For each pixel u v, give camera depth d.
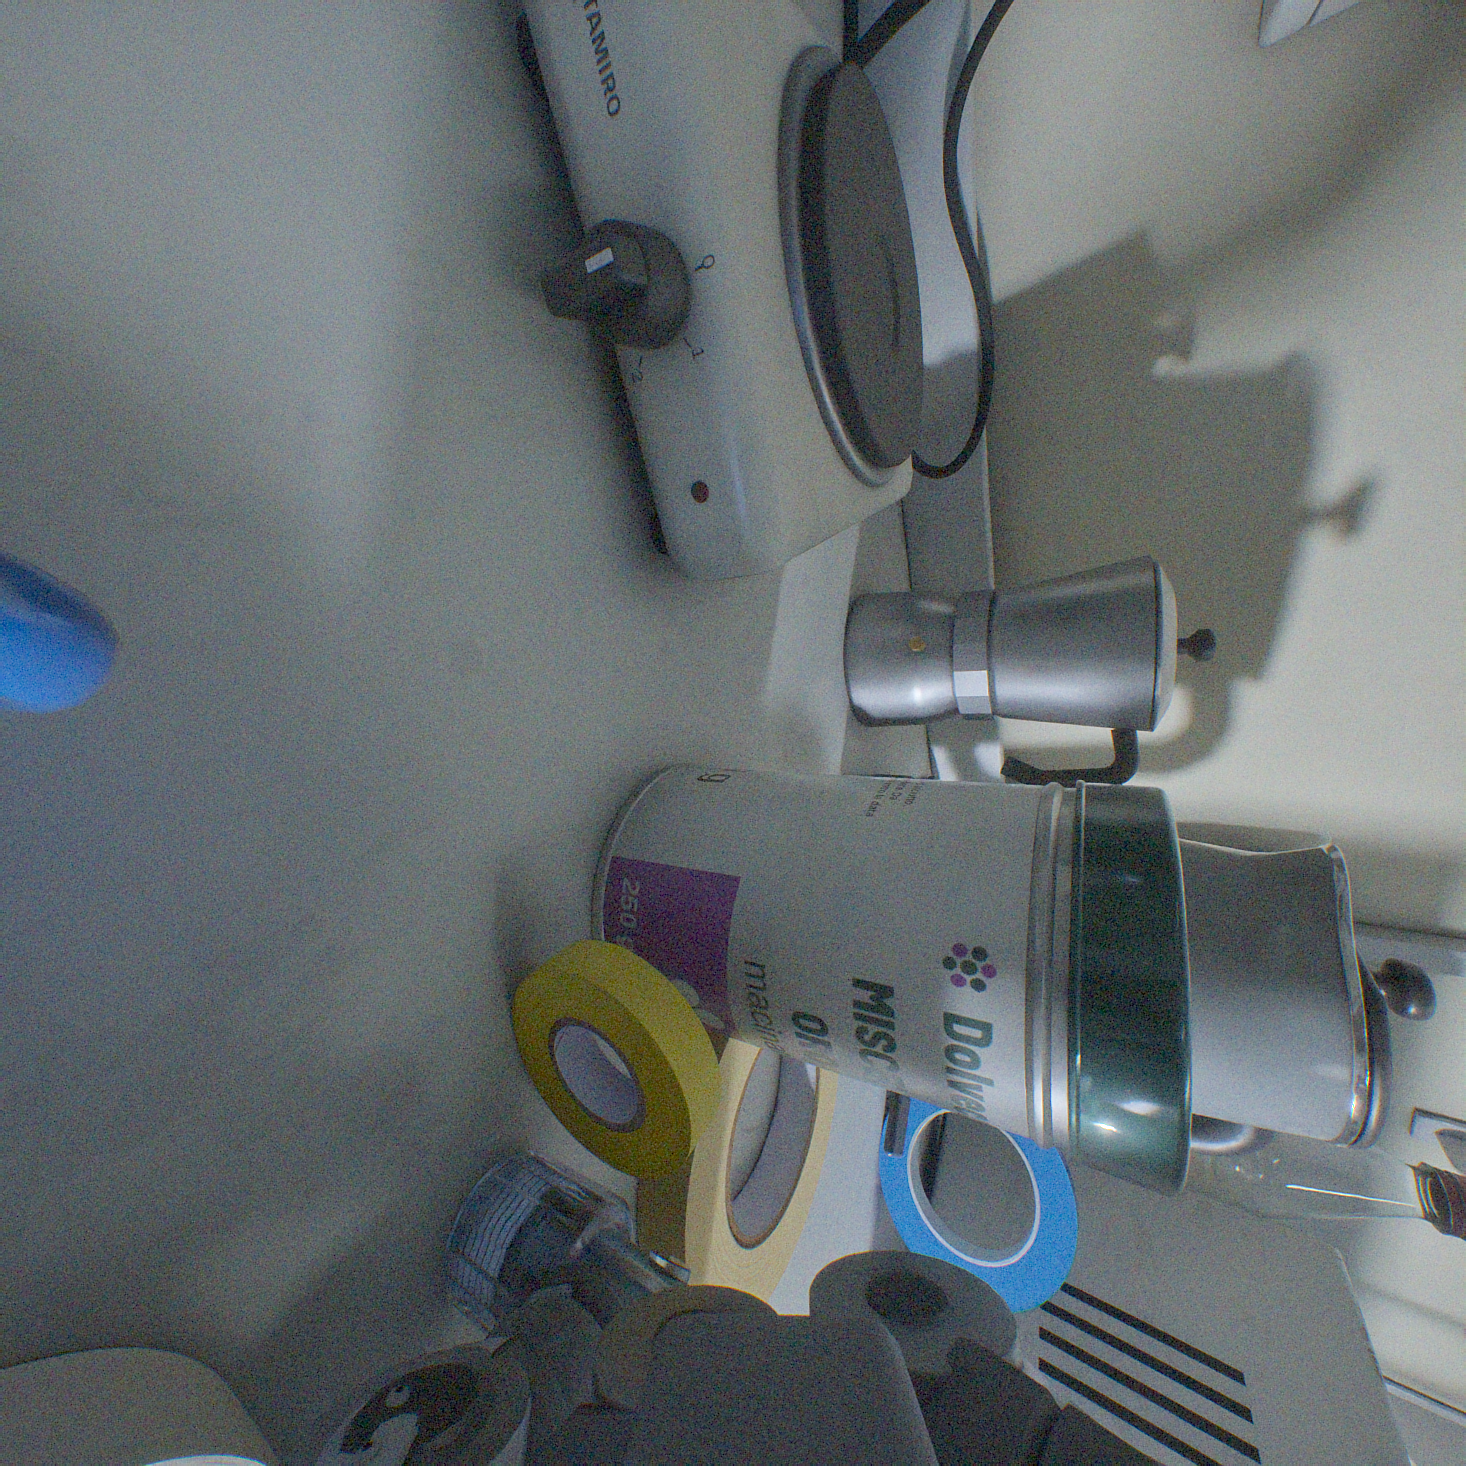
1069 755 0.490
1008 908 0.119
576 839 0.166
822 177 0.158
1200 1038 0.247
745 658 0.245
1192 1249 0.440
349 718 0.115
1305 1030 0.234
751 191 0.146
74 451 0.085
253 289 0.102
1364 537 0.352
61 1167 0.086
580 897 0.168
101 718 0.087
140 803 0.090
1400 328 0.314
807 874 0.142
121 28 0.090
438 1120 0.132
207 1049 0.098
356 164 0.116
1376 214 0.303
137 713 0.090
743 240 0.143
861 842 0.141
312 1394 0.114
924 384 0.396
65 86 0.086
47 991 0.084
